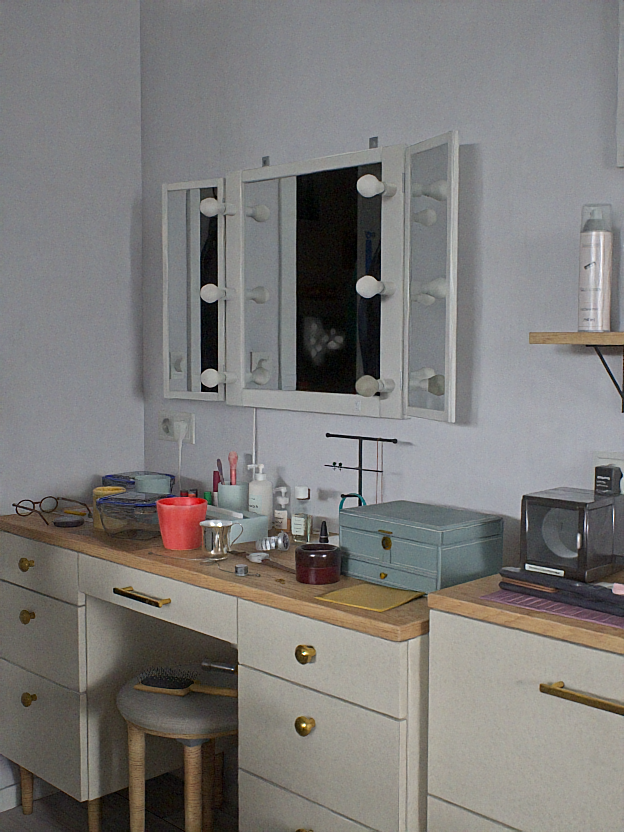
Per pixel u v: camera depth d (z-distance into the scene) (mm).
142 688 2113
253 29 2420
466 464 2043
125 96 2716
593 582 1645
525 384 1935
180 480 2713
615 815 1371
